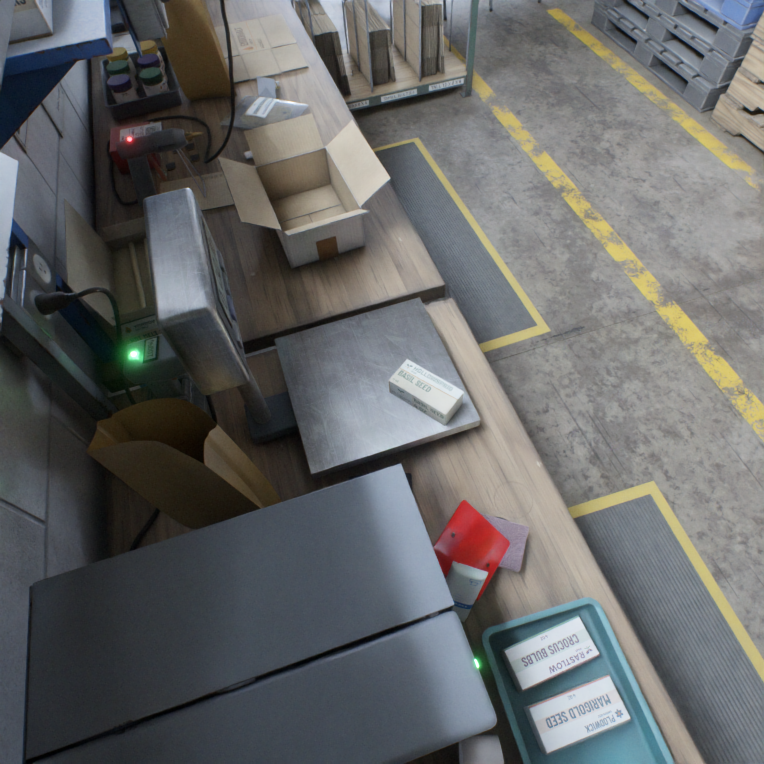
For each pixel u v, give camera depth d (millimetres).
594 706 684
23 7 612
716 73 2788
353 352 997
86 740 560
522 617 751
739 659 1489
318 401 942
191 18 1438
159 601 532
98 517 928
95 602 535
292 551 552
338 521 567
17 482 728
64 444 888
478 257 2412
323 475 885
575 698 690
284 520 571
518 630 774
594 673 740
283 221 1300
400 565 538
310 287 1179
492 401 993
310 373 976
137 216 1351
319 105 1588
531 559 833
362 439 896
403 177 2761
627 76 3192
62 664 505
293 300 1161
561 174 2717
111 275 1126
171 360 873
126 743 467
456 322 1101
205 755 459
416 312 1041
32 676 500
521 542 815
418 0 2791
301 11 2797
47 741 471
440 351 987
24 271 808
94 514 917
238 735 465
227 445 643
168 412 665
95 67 1803
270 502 839
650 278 2297
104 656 507
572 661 714
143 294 1094
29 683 497
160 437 703
